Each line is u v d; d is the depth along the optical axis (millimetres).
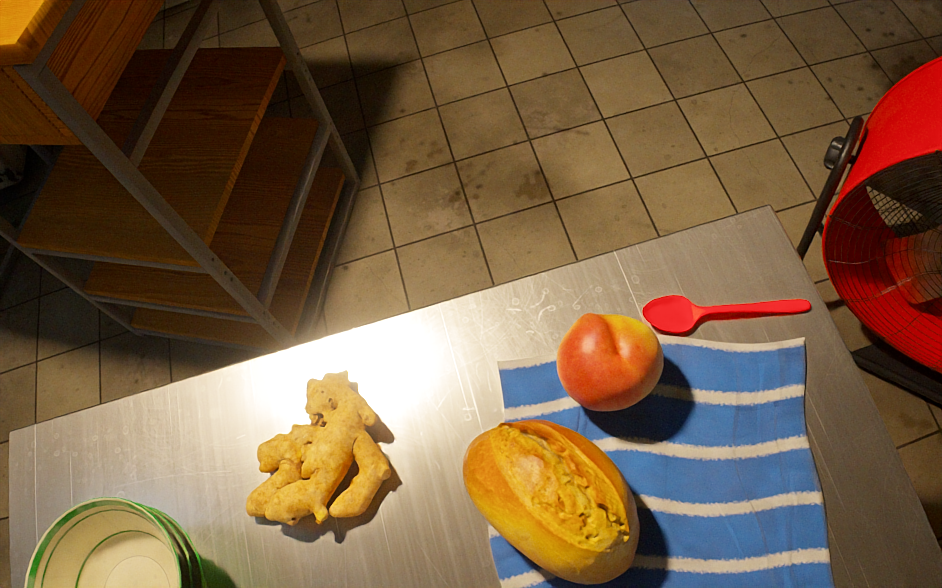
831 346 557
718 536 504
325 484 534
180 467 586
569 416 561
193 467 584
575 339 516
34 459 607
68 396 1569
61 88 736
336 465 538
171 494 576
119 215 1175
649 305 584
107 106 1311
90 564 505
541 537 451
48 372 1607
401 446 570
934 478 1232
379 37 1955
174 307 1360
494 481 473
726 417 543
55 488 591
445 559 525
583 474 463
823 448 522
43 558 475
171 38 2102
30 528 576
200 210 1151
